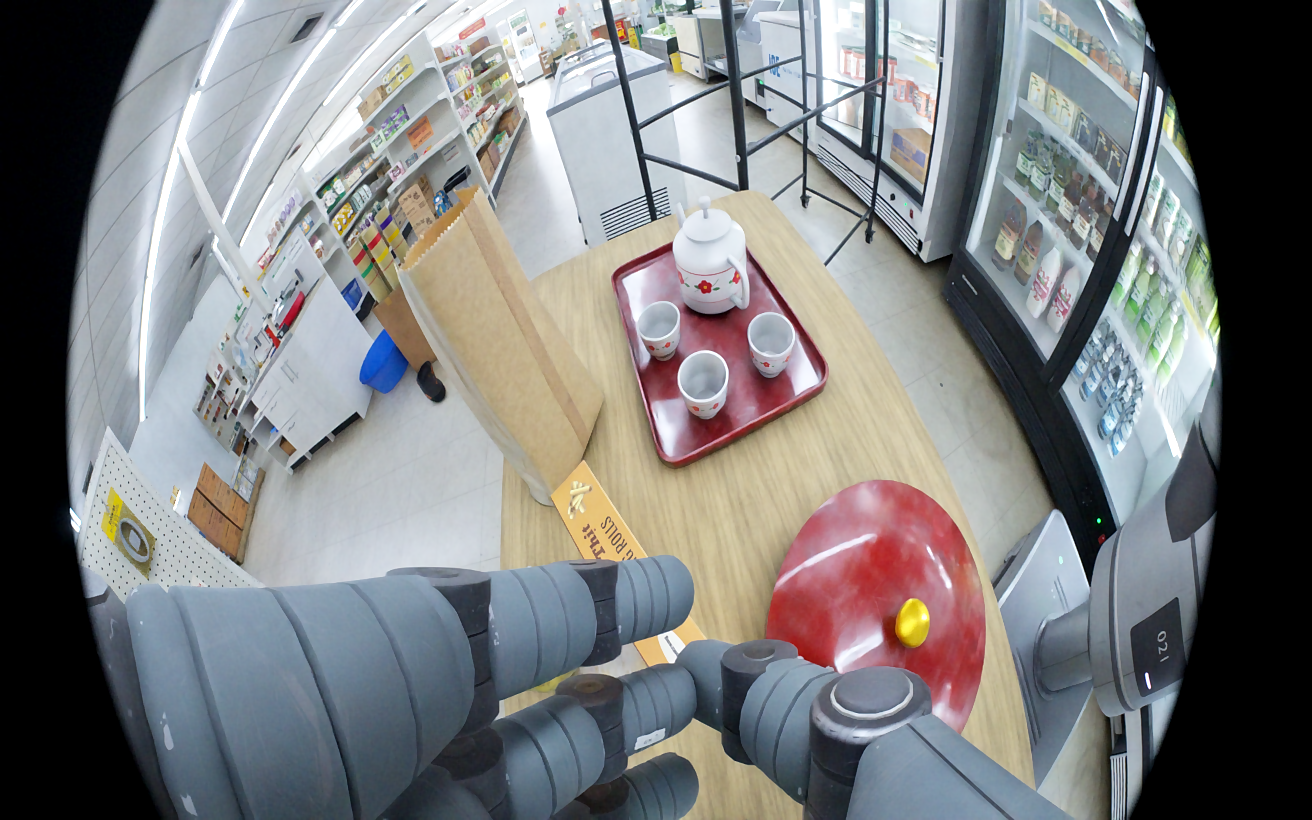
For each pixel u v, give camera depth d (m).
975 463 0.883
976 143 0.696
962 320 1.100
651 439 0.470
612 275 0.646
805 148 1.600
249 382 1.598
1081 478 0.447
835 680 0.073
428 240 0.311
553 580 0.090
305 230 2.335
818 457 0.390
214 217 0.899
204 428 2.723
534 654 0.072
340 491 1.821
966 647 0.179
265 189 3.560
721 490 0.408
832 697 0.064
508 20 9.159
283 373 1.593
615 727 0.092
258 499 2.466
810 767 0.060
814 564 0.279
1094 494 0.371
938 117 0.869
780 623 0.269
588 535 0.283
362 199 3.324
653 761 0.112
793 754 0.065
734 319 0.531
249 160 1.902
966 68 0.653
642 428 0.483
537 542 0.437
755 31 2.295
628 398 0.516
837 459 0.381
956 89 0.729
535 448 0.381
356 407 2.075
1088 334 0.371
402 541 1.444
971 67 0.642
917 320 1.266
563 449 0.429
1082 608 0.218
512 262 0.298
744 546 0.367
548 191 3.050
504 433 0.356
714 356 0.440
